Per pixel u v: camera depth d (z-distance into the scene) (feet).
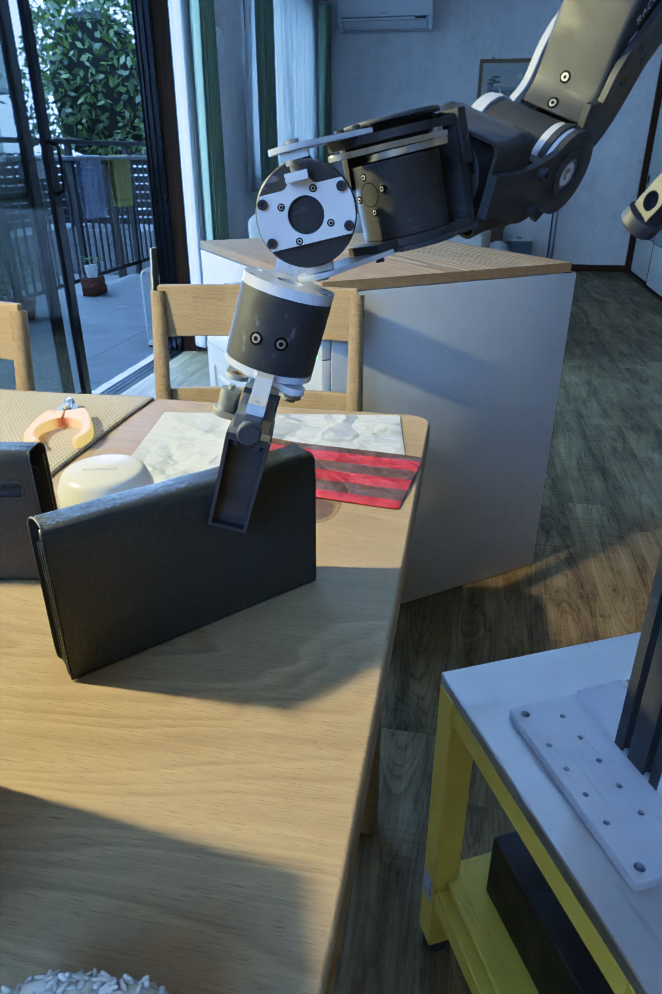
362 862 3.555
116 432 2.690
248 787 1.181
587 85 1.634
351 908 3.338
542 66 1.690
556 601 5.632
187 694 1.384
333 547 1.902
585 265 21.548
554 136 1.568
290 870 1.044
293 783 1.188
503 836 2.763
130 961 0.926
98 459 1.970
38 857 1.063
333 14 19.947
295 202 1.241
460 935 2.783
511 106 1.648
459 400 5.021
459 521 5.511
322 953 0.935
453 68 19.968
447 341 4.766
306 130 19.077
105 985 0.810
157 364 4.281
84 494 1.835
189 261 12.107
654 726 2.009
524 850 2.707
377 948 3.170
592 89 1.629
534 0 18.935
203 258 6.192
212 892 1.013
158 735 1.287
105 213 18.147
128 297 17.629
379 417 2.828
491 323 4.876
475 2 19.201
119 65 24.333
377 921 3.282
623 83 1.632
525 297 4.921
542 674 2.544
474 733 2.333
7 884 1.024
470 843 3.653
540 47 1.680
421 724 4.417
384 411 4.760
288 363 1.352
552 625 5.345
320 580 1.755
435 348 4.744
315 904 0.997
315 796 1.164
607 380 11.146
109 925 0.969
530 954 2.572
